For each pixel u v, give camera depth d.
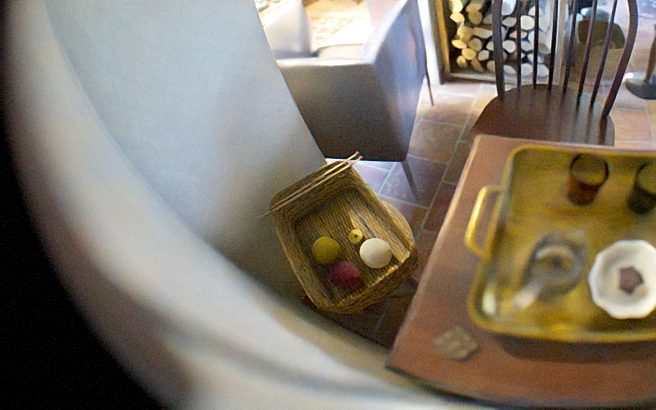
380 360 0.288
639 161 0.391
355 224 0.635
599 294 0.234
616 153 0.402
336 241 0.585
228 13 0.512
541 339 0.208
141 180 0.263
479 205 0.338
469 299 0.240
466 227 0.350
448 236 0.338
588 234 0.318
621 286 0.230
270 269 0.559
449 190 1.211
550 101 1.034
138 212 0.126
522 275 0.281
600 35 2.101
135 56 0.288
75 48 0.150
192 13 0.417
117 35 0.245
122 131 0.246
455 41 1.801
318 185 0.663
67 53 0.132
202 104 0.448
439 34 1.808
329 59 0.830
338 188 0.709
